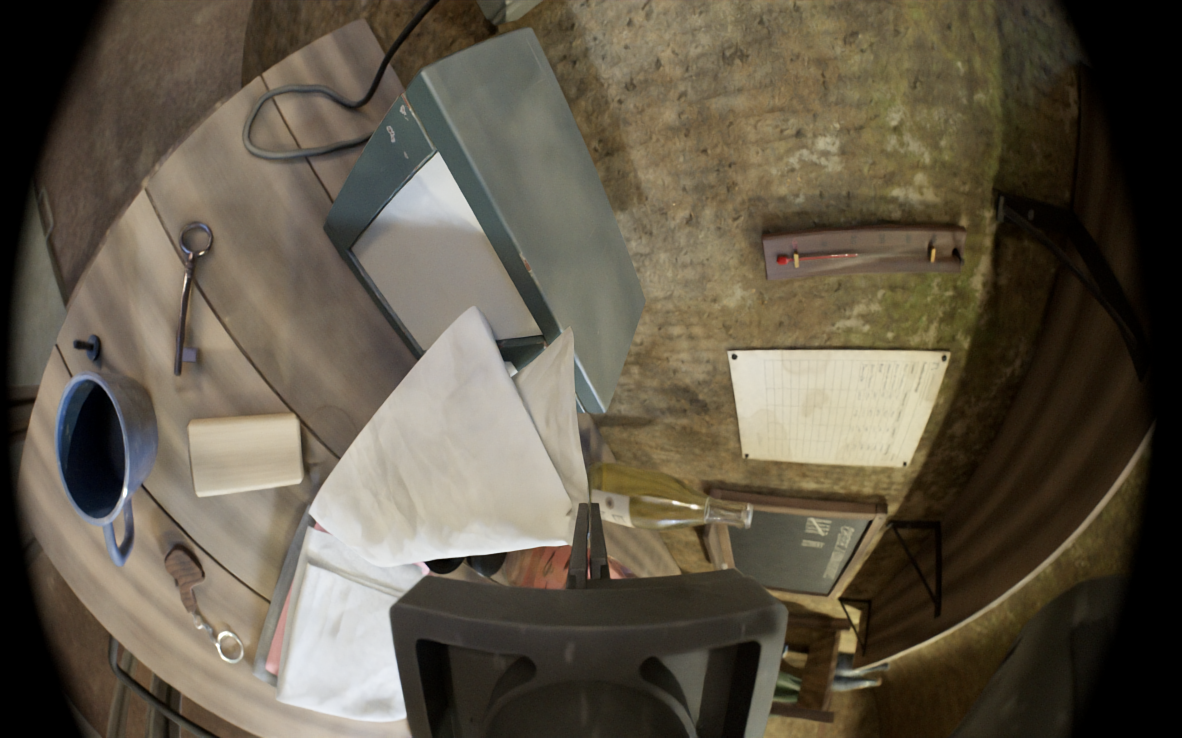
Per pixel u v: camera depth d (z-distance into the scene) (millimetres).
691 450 577
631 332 279
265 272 204
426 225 196
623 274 267
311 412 249
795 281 290
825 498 496
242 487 168
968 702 389
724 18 168
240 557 176
